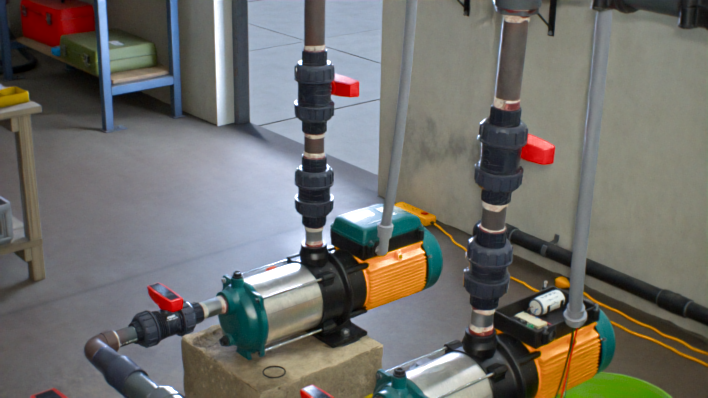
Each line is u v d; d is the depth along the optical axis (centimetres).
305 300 232.3
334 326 240.3
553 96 338.6
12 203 404.7
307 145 228.7
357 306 243.5
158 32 518.7
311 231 235.2
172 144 470.8
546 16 333.6
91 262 357.3
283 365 231.7
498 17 349.0
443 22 368.8
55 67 589.6
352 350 238.2
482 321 199.8
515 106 183.2
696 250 310.1
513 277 351.2
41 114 509.2
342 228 245.3
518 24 177.3
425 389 192.4
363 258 241.4
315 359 234.2
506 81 181.4
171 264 356.8
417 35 380.2
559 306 219.6
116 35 517.0
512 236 357.2
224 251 367.0
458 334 315.0
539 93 342.8
